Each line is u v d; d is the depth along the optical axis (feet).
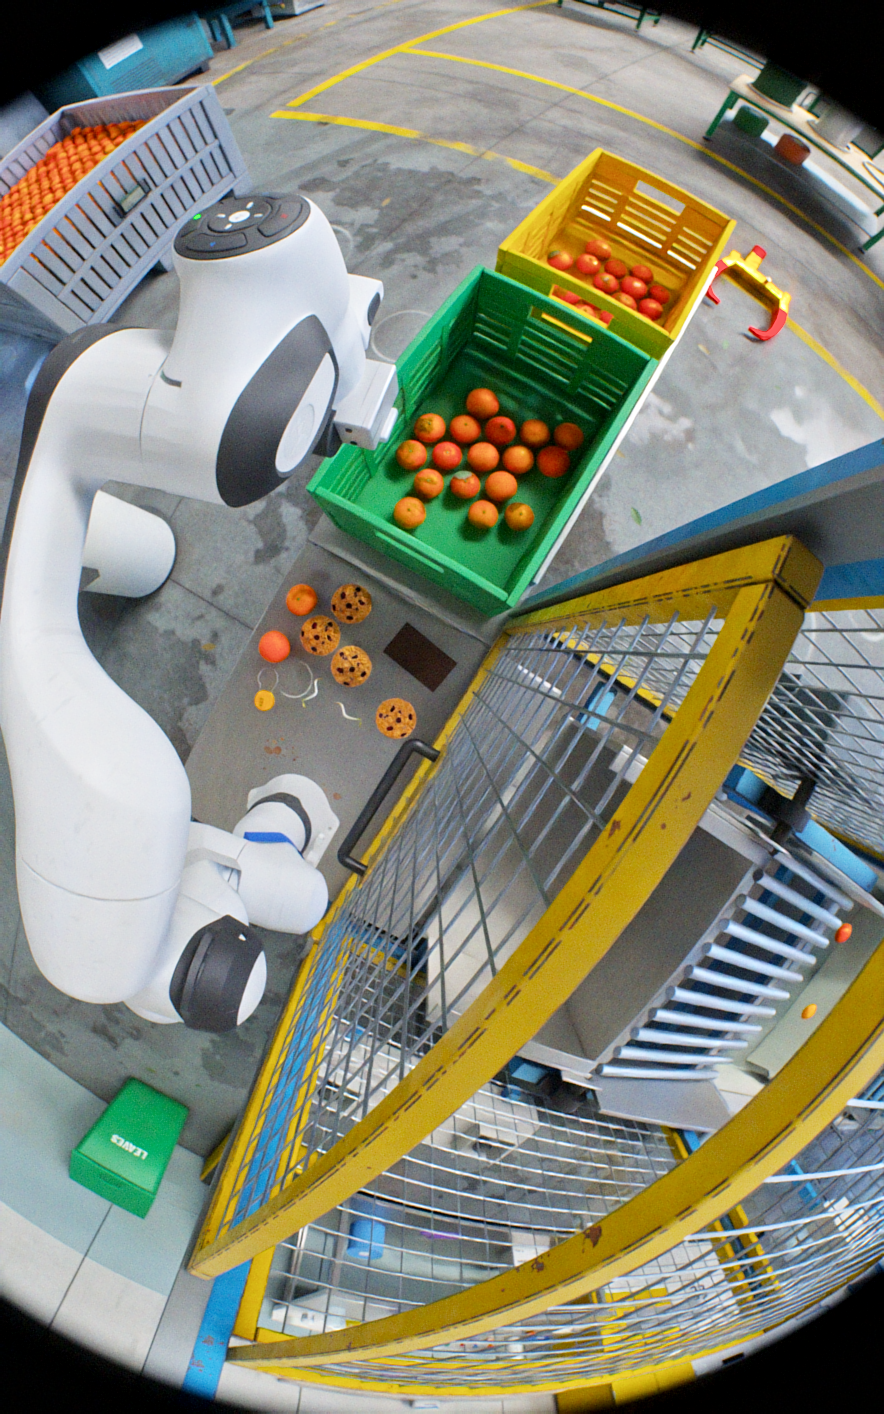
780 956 3.145
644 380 2.241
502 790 1.418
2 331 5.100
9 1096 5.098
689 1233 0.324
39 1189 3.802
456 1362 0.459
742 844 2.433
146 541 4.796
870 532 0.451
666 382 5.254
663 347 2.323
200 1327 0.572
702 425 5.305
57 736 0.732
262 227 0.529
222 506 5.474
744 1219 1.660
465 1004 2.826
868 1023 0.310
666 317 2.929
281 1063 1.859
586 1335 3.737
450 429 2.969
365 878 2.614
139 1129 5.364
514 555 3.144
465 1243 5.994
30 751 0.725
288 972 6.048
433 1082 0.640
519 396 3.031
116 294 4.608
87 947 0.757
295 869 2.211
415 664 3.235
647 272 2.745
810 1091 0.318
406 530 3.134
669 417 5.307
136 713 0.898
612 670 3.379
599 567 1.798
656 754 0.646
